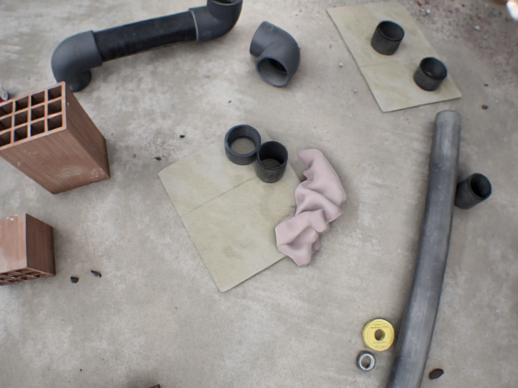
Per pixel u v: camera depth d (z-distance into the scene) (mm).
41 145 748
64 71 1010
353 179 1036
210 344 861
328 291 919
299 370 845
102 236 947
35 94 763
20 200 973
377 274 939
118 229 957
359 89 1156
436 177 971
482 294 924
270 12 1274
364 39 1239
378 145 1081
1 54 1182
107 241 943
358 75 1178
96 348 841
